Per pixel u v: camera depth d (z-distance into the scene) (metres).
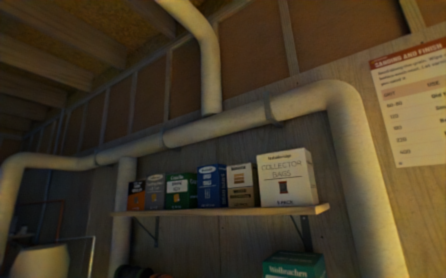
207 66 0.990
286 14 0.950
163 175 0.950
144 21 1.544
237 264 0.821
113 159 1.314
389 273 0.483
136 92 1.576
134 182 1.079
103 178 1.536
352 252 0.629
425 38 0.643
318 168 0.733
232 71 1.081
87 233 1.493
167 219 1.085
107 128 1.709
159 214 0.812
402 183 0.599
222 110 0.980
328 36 0.836
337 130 0.619
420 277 0.540
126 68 1.844
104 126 1.728
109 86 1.818
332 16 0.844
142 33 1.652
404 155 0.609
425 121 0.600
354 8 0.802
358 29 0.777
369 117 0.680
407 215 0.579
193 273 0.925
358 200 0.547
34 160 1.357
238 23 1.133
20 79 2.066
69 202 1.761
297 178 0.612
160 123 1.297
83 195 1.650
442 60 0.608
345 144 0.593
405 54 0.662
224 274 0.843
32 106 2.571
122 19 1.516
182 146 1.142
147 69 1.559
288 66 0.887
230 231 0.869
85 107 2.015
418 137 0.600
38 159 1.373
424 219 0.559
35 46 1.718
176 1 0.855
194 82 1.229
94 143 1.780
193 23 0.955
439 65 0.609
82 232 1.535
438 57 0.615
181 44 1.374
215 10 1.332
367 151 0.566
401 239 0.575
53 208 1.917
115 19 1.513
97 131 1.798
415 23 0.667
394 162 0.620
